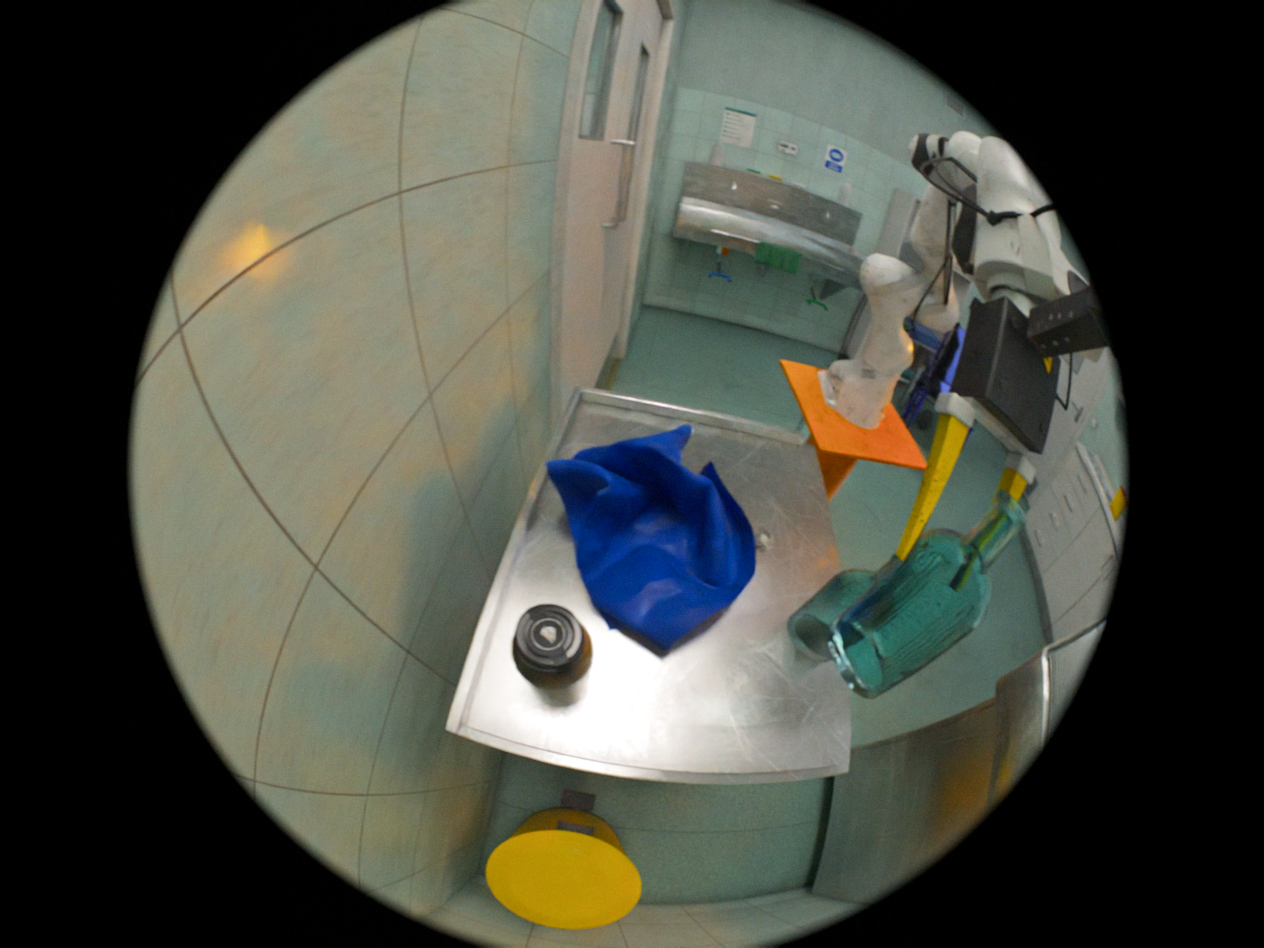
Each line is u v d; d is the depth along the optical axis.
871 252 2.142
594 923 0.294
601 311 1.454
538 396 0.722
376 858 0.172
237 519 0.129
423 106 0.158
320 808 0.133
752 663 0.350
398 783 0.291
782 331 2.815
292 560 0.181
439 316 0.321
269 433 0.152
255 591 0.141
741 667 0.347
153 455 0.056
